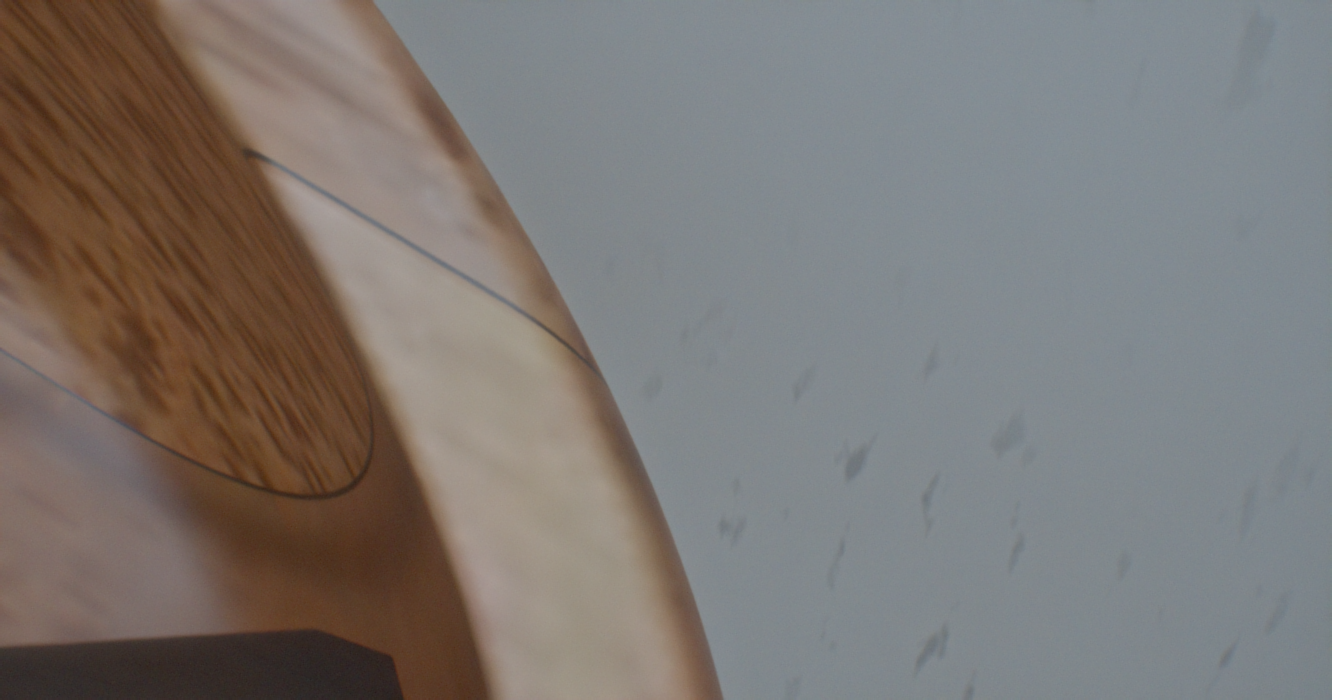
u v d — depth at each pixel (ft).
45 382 0.388
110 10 0.286
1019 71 0.827
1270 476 0.879
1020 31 0.818
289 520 0.362
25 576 0.381
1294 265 0.819
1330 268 0.813
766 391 0.985
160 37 0.252
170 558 0.381
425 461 0.217
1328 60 0.766
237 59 0.226
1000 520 0.951
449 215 0.222
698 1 0.875
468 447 0.217
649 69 0.903
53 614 0.379
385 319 0.220
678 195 0.938
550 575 0.214
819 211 0.914
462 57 0.934
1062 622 0.969
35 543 0.382
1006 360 0.902
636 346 0.999
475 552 0.215
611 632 0.213
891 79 0.861
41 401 0.388
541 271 0.225
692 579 1.078
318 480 0.344
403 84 0.227
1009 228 0.867
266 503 0.367
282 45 0.227
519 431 0.217
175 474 0.382
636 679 0.212
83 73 0.334
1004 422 0.920
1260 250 0.821
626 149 0.932
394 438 0.271
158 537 0.382
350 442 0.316
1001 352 0.901
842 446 0.979
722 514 1.043
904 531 0.984
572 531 0.215
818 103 0.883
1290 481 0.876
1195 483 0.896
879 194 0.894
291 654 0.249
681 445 1.027
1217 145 0.802
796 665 1.072
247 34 0.227
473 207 0.223
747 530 1.041
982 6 0.821
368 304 0.220
